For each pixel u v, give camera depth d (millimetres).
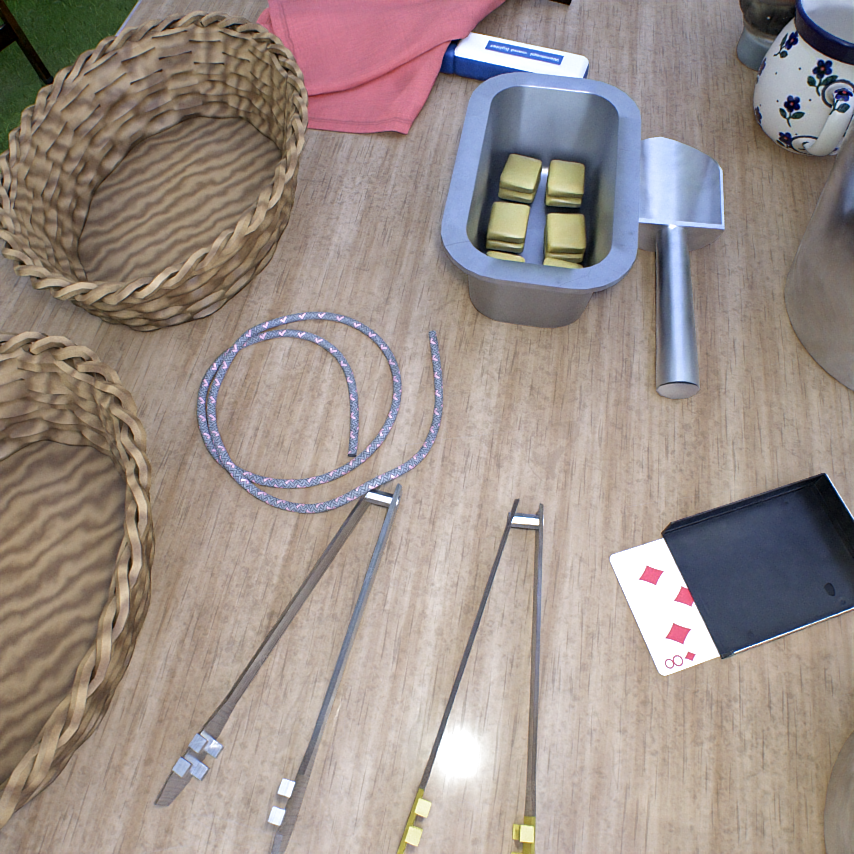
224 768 311
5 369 348
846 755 298
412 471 381
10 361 347
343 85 526
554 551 359
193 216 467
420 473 380
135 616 315
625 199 388
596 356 415
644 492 373
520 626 341
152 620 344
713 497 372
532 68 513
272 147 498
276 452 387
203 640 339
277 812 276
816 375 407
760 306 432
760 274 444
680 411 397
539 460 383
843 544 356
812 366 410
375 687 328
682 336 392
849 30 473
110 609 278
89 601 343
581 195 454
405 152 501
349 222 469
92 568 351
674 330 395
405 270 448
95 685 268
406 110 507
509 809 303
